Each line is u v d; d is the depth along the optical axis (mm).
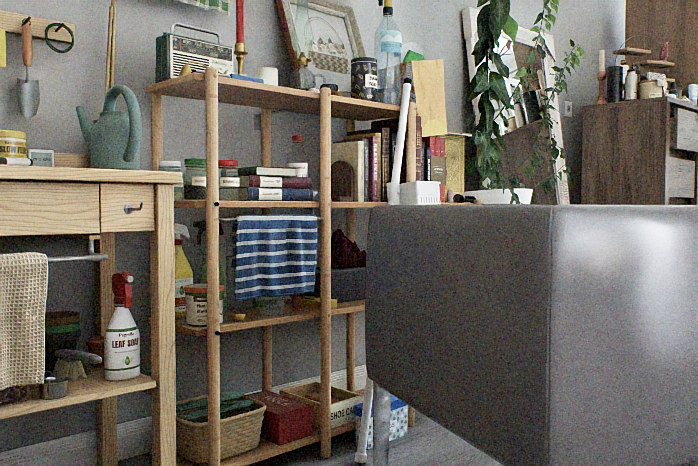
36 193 1293
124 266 1838
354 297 2053
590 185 3386
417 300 1323
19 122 1636
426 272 1289
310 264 1767
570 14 3603
